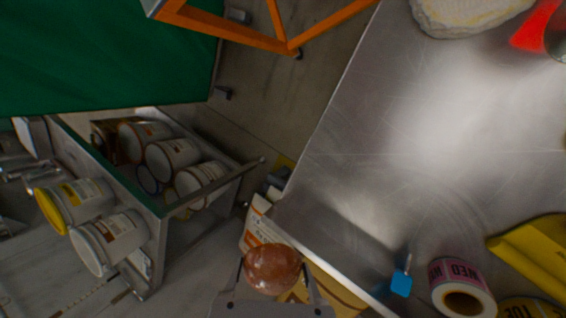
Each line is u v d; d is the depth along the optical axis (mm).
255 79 1319
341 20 823
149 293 1063
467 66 240
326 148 358
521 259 260
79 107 757
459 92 251
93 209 857
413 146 293
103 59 727
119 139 1409
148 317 1005
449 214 299
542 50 210
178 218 1428
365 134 319
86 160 951
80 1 616
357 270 366
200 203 1184
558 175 233
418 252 340
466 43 234
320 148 364
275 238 1085
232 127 1549
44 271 1004
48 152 1127
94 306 968
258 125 1427
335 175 367
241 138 1542
